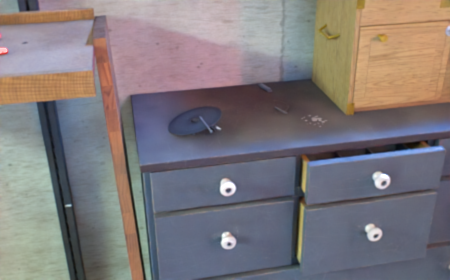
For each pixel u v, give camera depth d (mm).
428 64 1224
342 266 1229
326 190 1120
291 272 1263
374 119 1219
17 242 1516
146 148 1110
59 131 1362
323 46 1337
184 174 1086
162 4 1303
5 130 1364
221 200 1132
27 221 1493
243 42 1388
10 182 1430
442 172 1221
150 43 1340
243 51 1399
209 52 1382
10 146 1386
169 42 1349
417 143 1215
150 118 1243
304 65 1453
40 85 915
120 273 1638
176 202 1111
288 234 1210
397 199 1173
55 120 1333
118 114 1154
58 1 1252
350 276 1308
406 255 1255
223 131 1176
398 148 1270
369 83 1215
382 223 1195
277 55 1424
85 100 1371
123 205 1179
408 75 1226
